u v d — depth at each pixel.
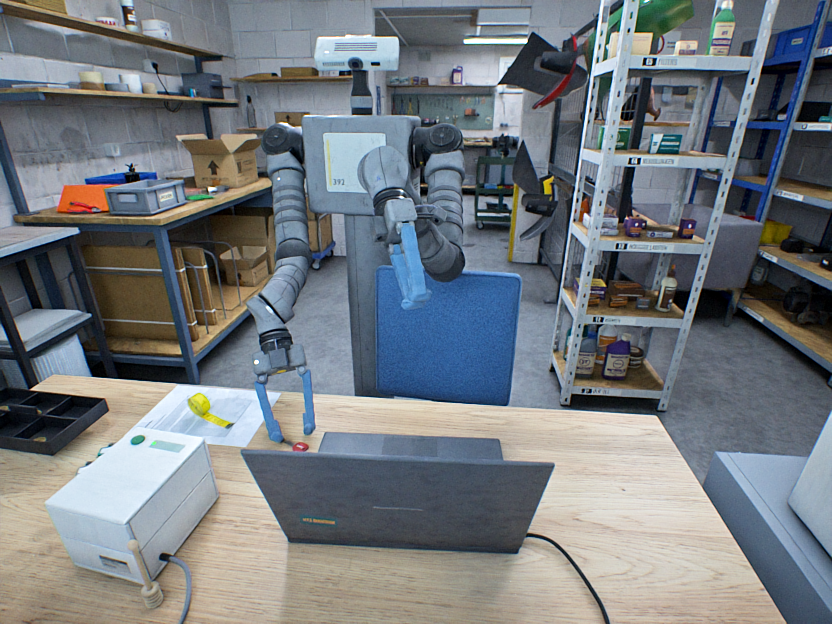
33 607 0.533
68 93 1.864
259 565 0.594
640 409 2.112
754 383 2.320
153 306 2.283
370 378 1.537
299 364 0.847
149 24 2.540
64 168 2.197
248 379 2.339
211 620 0.526
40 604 0.537
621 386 2.083
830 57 2.479
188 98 2.687
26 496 0.695
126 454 0.615
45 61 2.052
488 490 0.488
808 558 0.621
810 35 2.488
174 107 3.040
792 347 2.694
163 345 2.302
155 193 1.934
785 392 2.240
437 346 1.317
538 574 0.585
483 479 0.471
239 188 2.661
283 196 1.202
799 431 1.953
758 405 2.138
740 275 2.790
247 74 3.845
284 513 0.560
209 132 3.401
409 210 0.721
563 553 0.605
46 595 0.547
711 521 0.661
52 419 0.788
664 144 1.706
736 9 3.279
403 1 3.505
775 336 2.833
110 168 2.498
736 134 1.582
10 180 1.885
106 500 0.539
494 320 1.256
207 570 0.586
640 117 1.927
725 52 1.565
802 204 3.153
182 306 2.092
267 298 0.858
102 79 2.170
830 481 0.622
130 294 2.268
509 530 0.559
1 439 0.735
